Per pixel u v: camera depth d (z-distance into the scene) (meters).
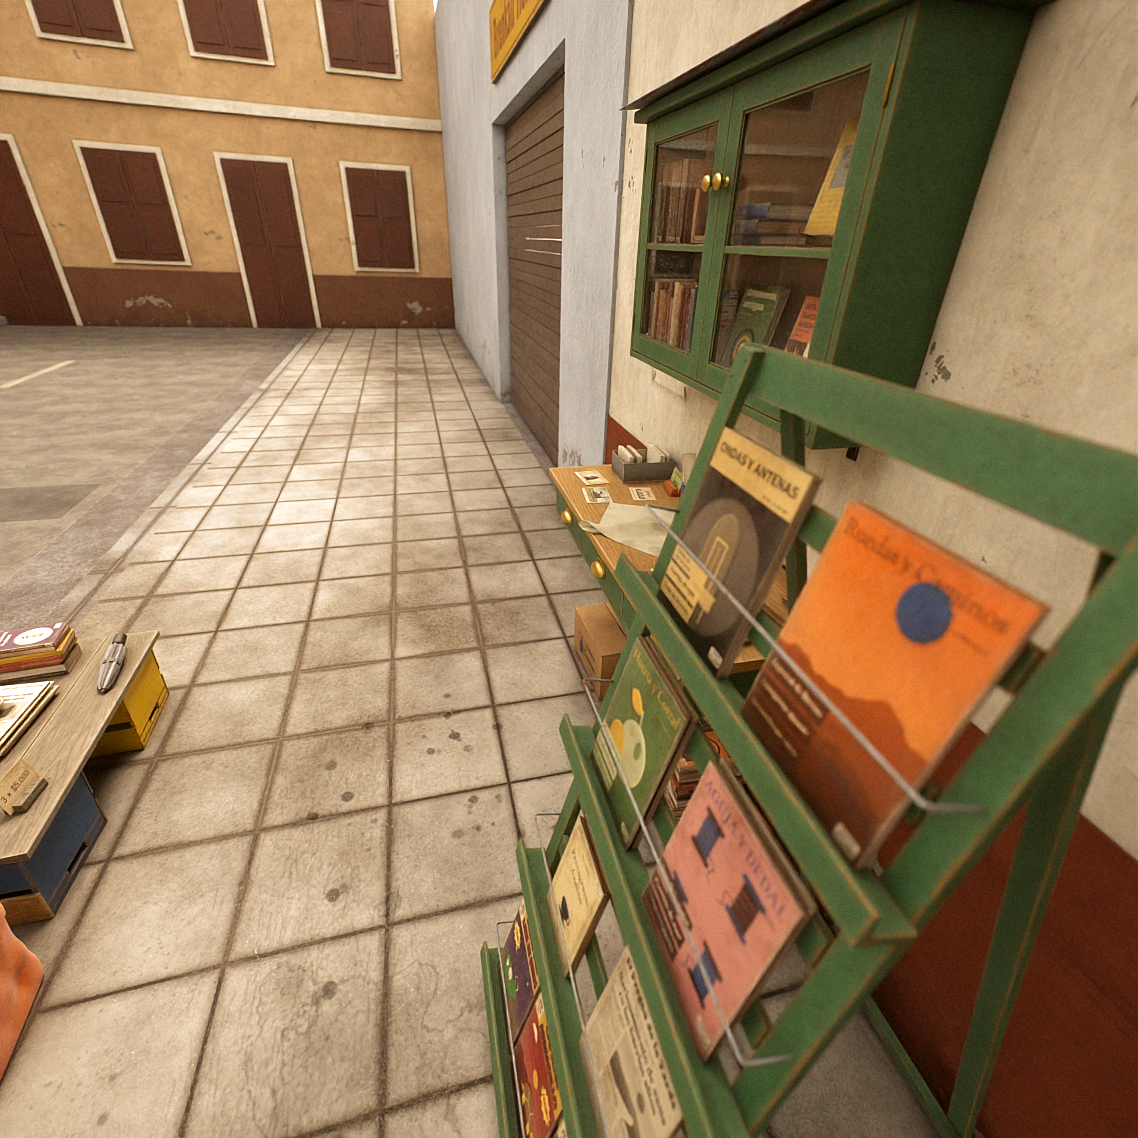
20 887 1.572
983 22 0.920
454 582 3.268
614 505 2.062
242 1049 1.398
